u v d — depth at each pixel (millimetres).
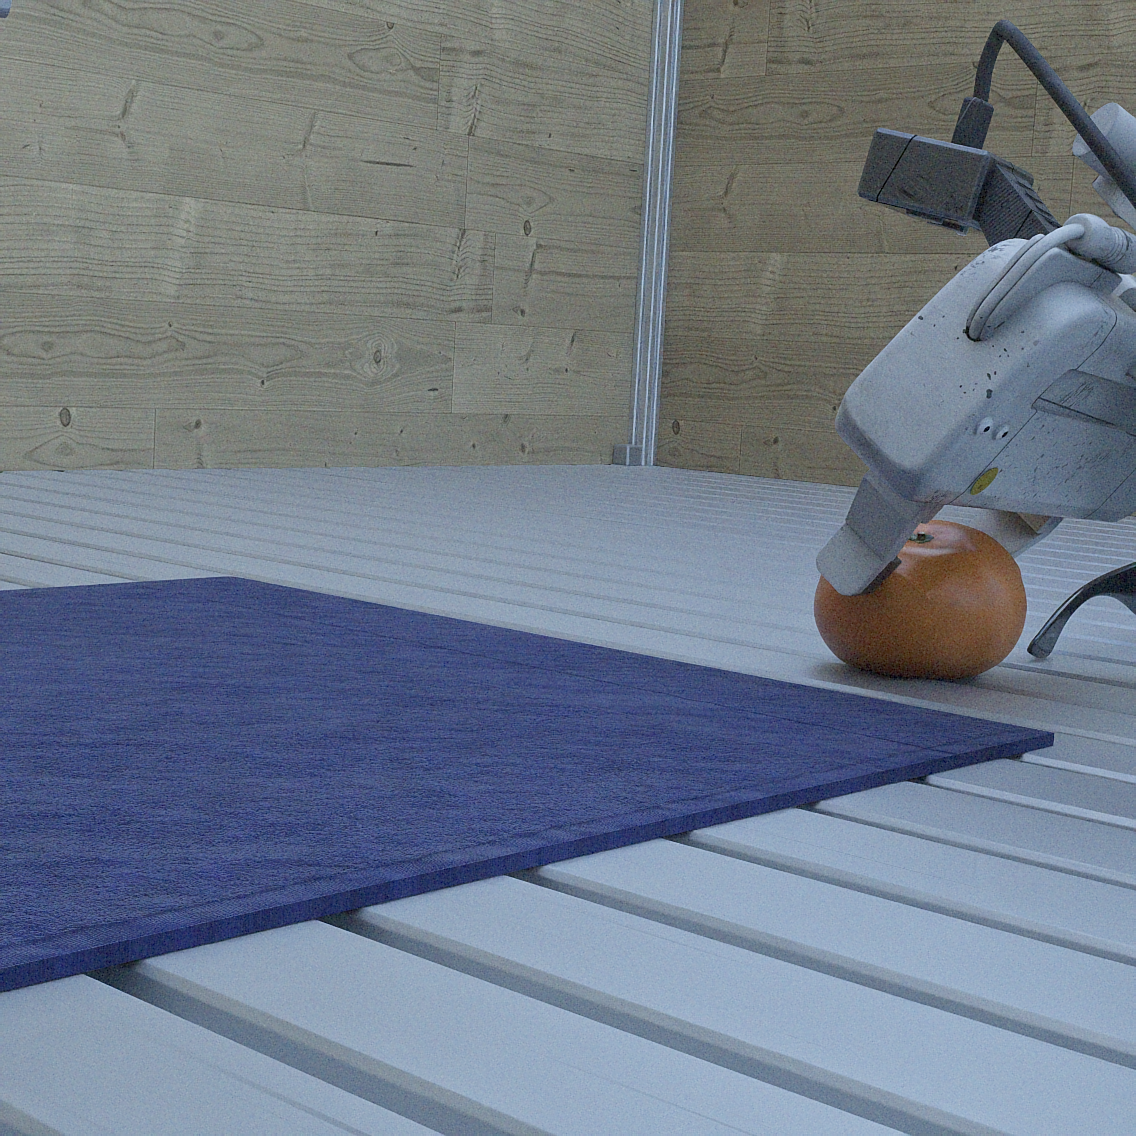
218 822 382
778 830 417
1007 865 398
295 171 1425
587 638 682
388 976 307
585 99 1646
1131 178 556
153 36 1321
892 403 540
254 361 1417
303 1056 280
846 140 1591
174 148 1344
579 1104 260
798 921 350
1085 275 540
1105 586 725
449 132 1534
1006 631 617
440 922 338
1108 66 1435
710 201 1688
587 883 370
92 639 594
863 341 1589
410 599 754
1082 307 527
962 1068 281
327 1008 291
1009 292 519
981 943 343
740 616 758
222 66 1366
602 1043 283
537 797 419
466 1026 287
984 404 528
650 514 1213
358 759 446
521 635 651
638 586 848
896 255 1564
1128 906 372
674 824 408
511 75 1578
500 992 303
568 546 1001
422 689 540
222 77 1367
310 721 487
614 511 1228
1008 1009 310
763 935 342
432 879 356
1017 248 536
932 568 612
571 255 1656
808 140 1616
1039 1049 291
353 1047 276
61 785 406
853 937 342
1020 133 1485
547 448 1661
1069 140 1458
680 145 1707
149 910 322
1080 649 719
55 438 1300
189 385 1376
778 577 913
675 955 326
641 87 1697
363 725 486
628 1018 301
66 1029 277
